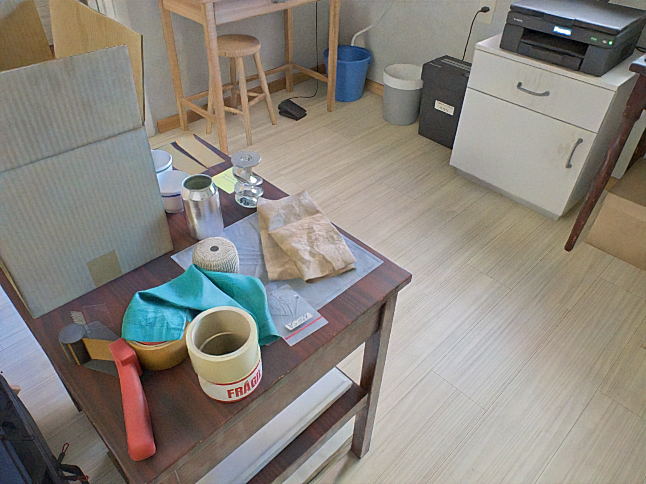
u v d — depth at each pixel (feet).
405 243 6.362
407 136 8.570
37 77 1.938
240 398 2.175
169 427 2.080
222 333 2.271
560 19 5.424
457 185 7.428
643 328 5.361
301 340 2.447
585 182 6.578
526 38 5.924
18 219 2.199
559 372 4.898
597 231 6.266
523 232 6.595
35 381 4.678
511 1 7.238
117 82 2.178
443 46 8.374
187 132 8.491
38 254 2.349
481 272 5.979
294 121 8.901
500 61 6.185
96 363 2.308
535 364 4.965
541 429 4.426
